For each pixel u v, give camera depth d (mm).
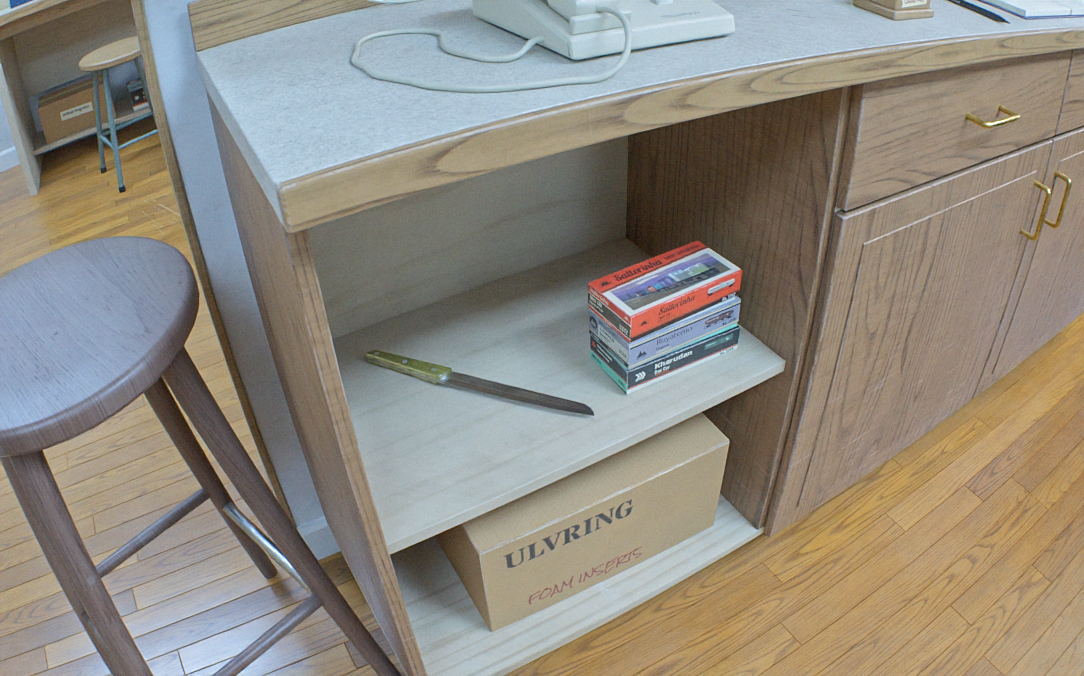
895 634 1171
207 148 877
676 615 1239
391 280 1102
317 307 598
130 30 2923
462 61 670
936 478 1436
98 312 673
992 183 1039
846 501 1409
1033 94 983
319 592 930
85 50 2848
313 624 1232
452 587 1171
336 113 585
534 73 636
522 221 1168
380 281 1093
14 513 1391
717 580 1290
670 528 1182
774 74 658
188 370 708
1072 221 1319
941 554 1291
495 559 1005
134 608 1234
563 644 1104
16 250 2300
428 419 969
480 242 1149
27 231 2405
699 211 1094
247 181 672
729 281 990
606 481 1072
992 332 1338
